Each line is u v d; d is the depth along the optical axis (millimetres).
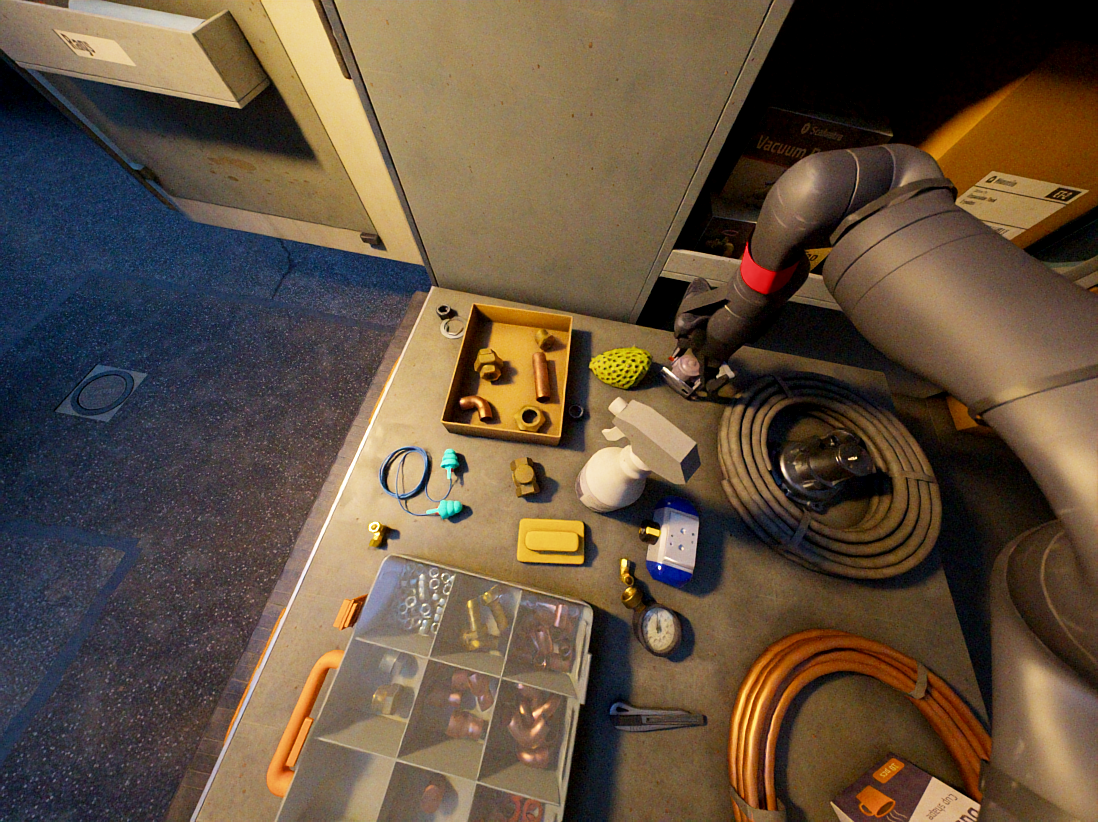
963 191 403
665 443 248
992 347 142
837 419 563
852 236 206
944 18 413
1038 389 126
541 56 323
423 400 547
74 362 1368
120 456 1228
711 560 476
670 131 360
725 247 510
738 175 454
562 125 373
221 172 872
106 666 979
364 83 374
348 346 1497
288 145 770
